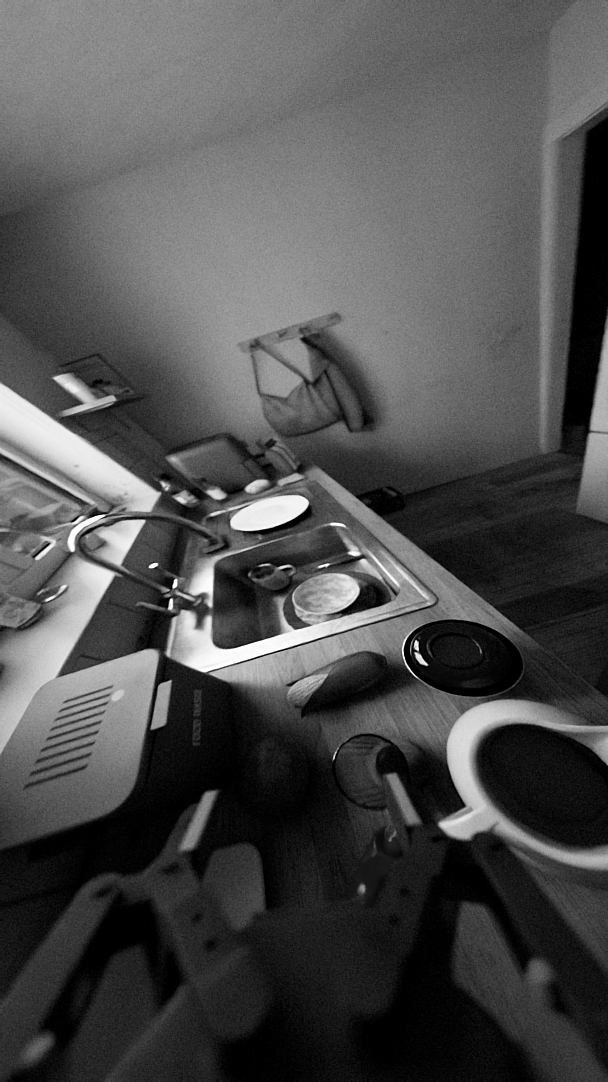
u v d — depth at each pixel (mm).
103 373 1269
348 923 90
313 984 77
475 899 105
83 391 998
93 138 870
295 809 323
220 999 70
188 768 311
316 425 1780
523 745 314
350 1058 64
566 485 1923
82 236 1113
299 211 1178
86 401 1020
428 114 1071
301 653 495
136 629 621
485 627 392
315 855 289
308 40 790
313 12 730
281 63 827
